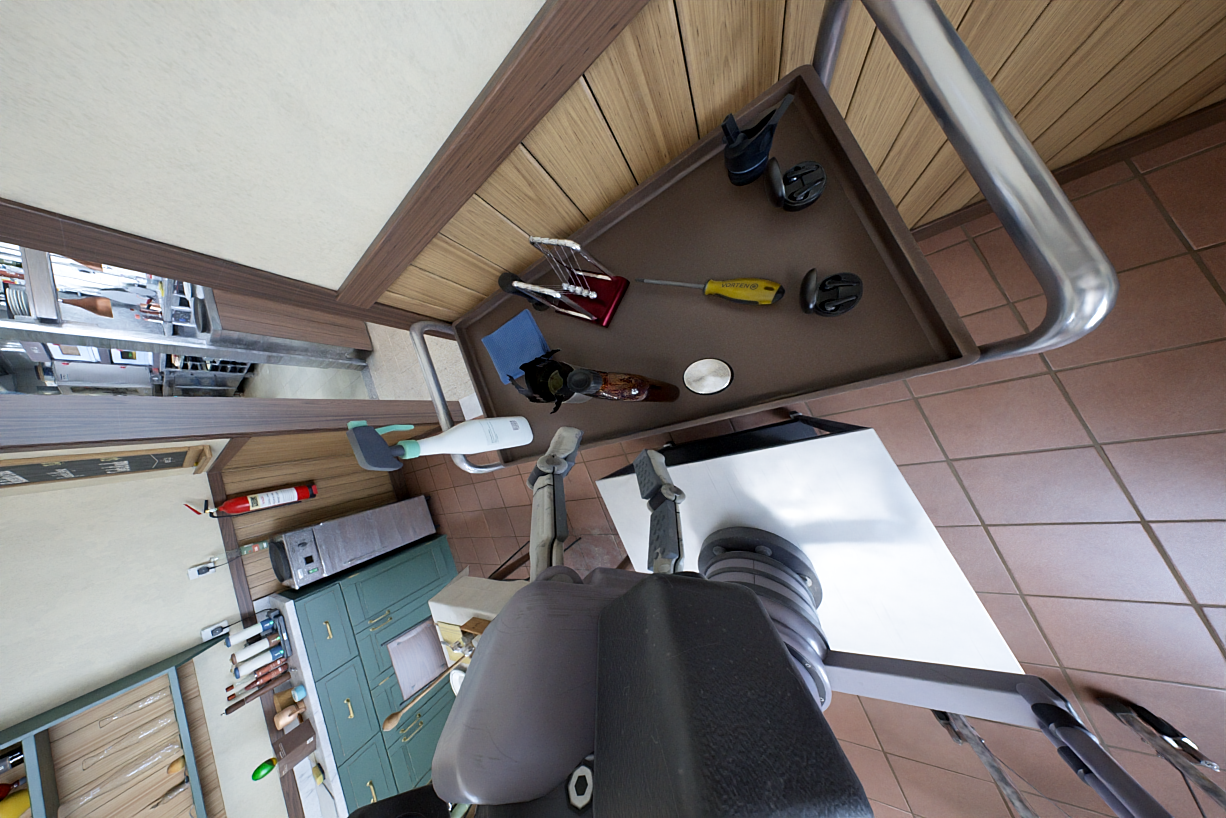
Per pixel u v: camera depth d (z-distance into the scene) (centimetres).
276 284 44.1
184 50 21.5
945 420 84.4
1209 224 61.4
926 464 87.4
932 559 38.3
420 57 24.6
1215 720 67.4
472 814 209.9
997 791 87.1
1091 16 34.1
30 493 129.6
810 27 28.9
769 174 27.9
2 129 23.2
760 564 40.4
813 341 32.5
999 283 76.7
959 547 85.7
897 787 99.6
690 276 38.4
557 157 35.8
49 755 111.9
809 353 32.8
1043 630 79.2
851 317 30.6
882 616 41.6
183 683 141.0
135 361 388.1
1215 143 60.2
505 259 51.8
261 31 21.4
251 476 186.0
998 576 82.3
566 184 39.8
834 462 42.5
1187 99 51.9
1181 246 63.3
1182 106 53.5
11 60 20.2
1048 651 79.1
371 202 35.9
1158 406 66.8
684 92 32.0
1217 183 60.6
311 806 155.3
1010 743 84.7
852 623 43.5
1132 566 70.8
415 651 117.8
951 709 24.7
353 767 147.8
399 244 41.5
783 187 27.6
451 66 25.6
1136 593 70.9
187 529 159.2
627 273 42.9
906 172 53.7
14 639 116.7
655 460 13.3
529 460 54.8
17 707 112.8
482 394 61.3
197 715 140.8
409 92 26.7
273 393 454.6
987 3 30.4
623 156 38.1
